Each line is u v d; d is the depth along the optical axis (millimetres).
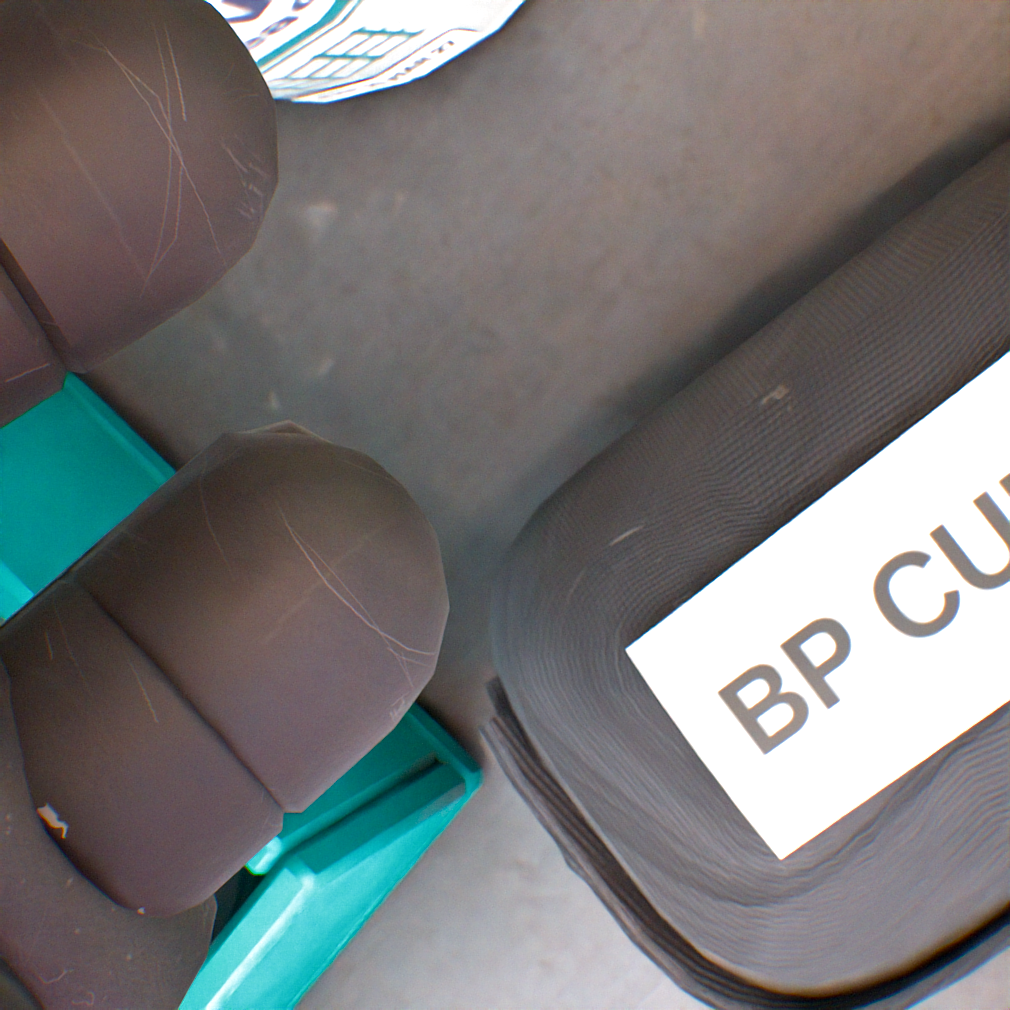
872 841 310
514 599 337
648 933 338
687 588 315
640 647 316
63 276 142
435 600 157
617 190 371
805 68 357
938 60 348
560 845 341
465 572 391
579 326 377
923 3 348
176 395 408
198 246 147
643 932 338
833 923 317
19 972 145
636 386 375
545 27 372
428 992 406
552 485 383
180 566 149
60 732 146
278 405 401
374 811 356
